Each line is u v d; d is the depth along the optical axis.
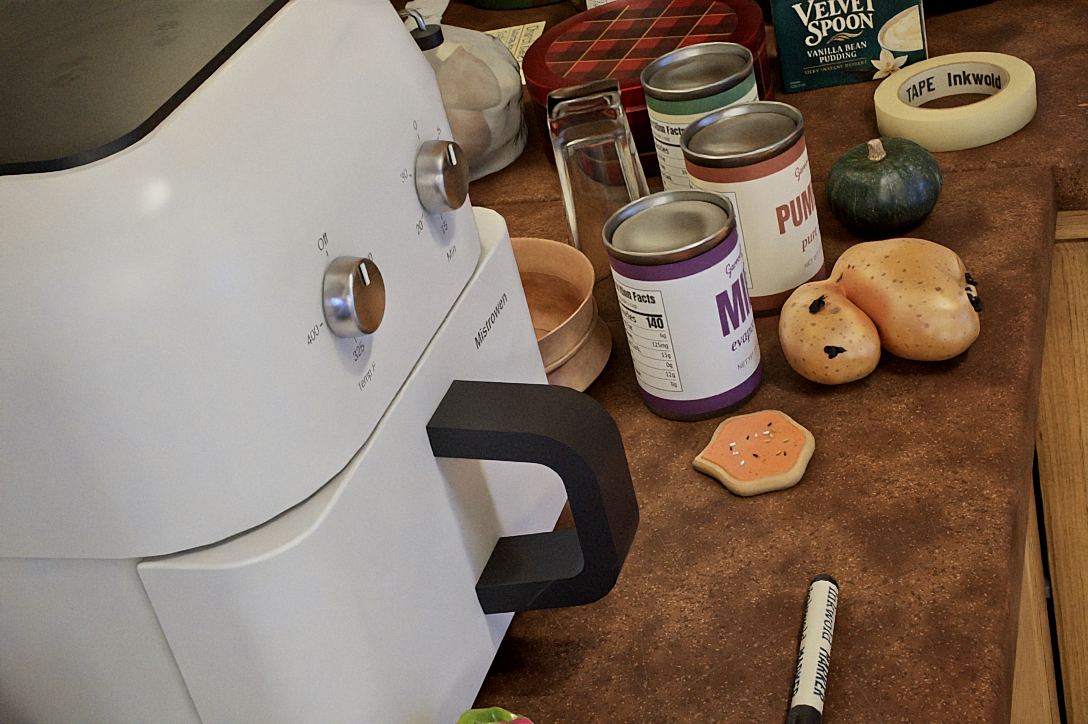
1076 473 1.320
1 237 0.616
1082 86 1.229
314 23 0.723
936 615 0.804
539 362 0.871
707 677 0.803
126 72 0.689
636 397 1.019
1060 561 1.369
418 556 0.735
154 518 0.649
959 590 0.815
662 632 0.837
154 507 0.646
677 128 1.123
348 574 0.677
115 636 0.691
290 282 0.644
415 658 0.730
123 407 0.624
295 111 0.671
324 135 0.683
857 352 0.954
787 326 0.978
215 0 0.745
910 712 0.757
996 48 1.317
